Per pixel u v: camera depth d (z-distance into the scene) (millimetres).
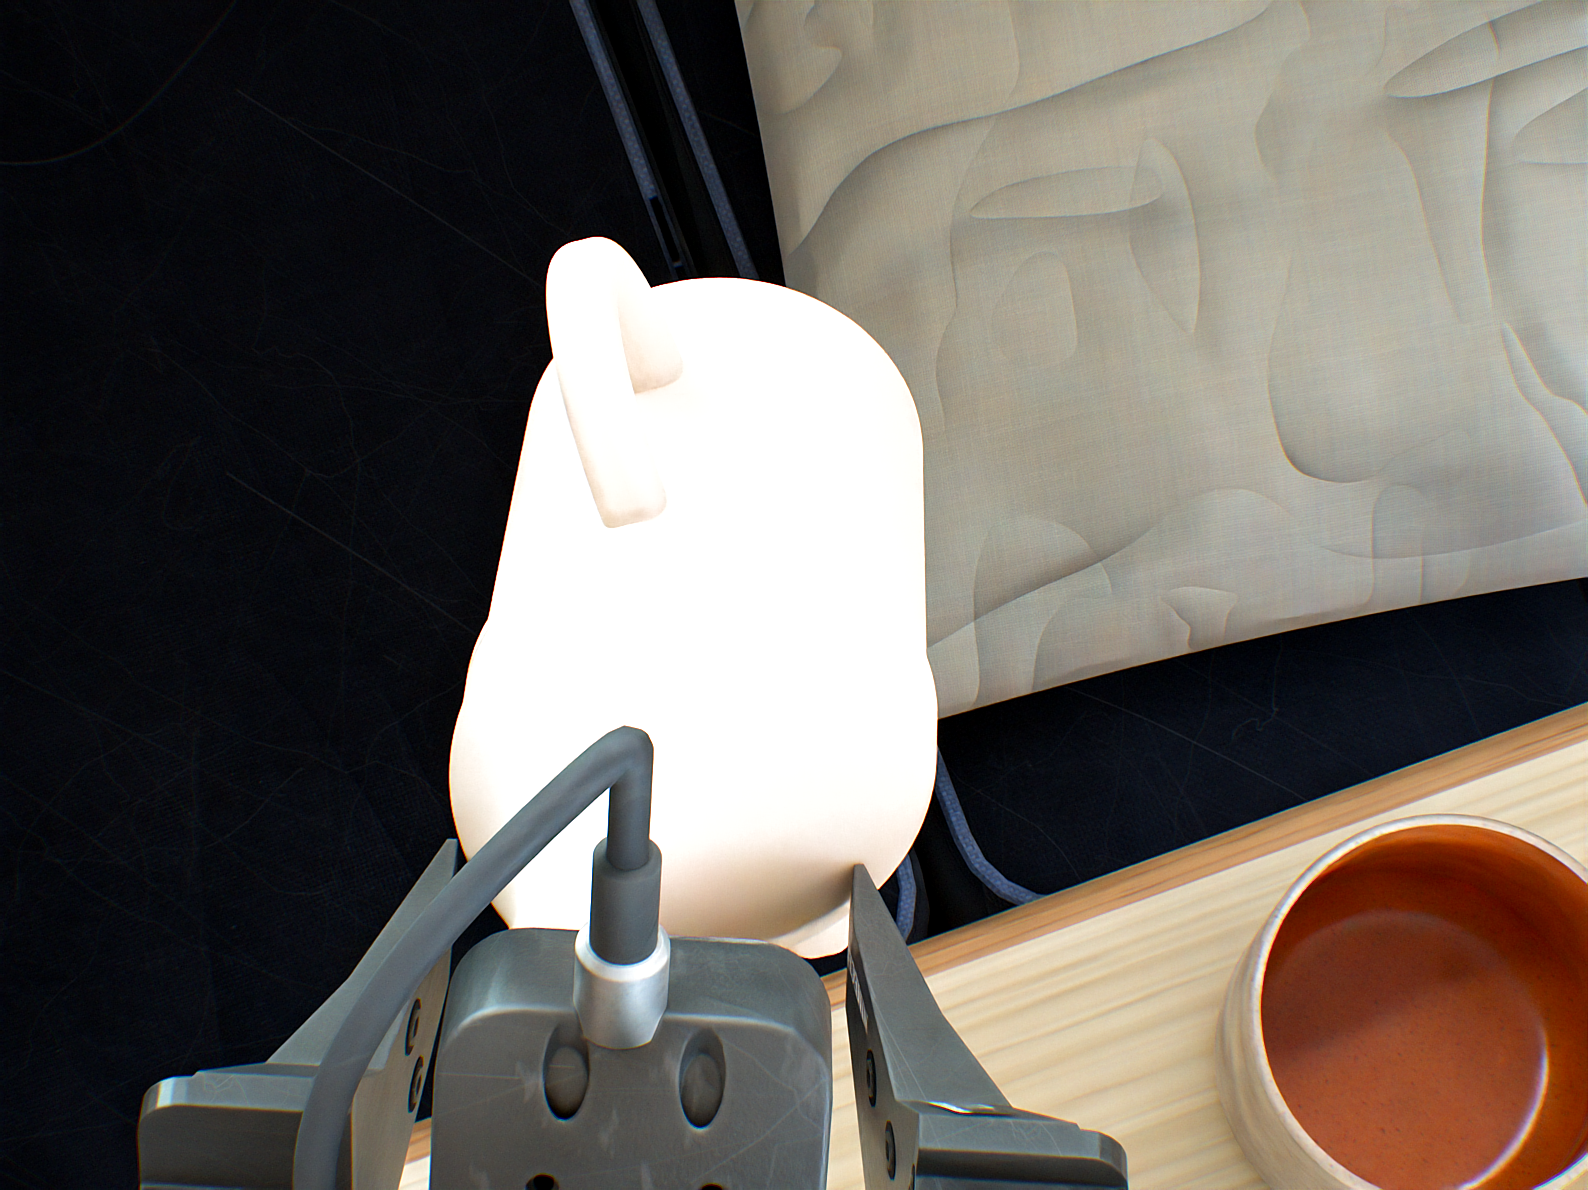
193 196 1355
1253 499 1258
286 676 1325
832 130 1286
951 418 1264
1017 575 1267
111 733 1320
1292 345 1249
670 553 696
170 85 1362
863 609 701
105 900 1311
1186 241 1252
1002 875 1326
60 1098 1303
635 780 526
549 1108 558
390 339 1348
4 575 1328
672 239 1363
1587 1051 998
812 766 695
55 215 1352
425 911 529
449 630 1330
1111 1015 1008
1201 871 1015
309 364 1344
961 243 1262
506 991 558
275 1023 1307
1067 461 1259
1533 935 1004
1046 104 1263
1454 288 1247
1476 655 1335
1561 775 1020
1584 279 1248
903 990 684
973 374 1260
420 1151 1001
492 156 1362
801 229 1296
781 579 694
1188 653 1331
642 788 527
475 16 1373
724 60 1371
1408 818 937
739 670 689
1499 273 1247
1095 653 1277
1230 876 1015
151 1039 1306
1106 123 1261
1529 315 1246
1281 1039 1006
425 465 1340
